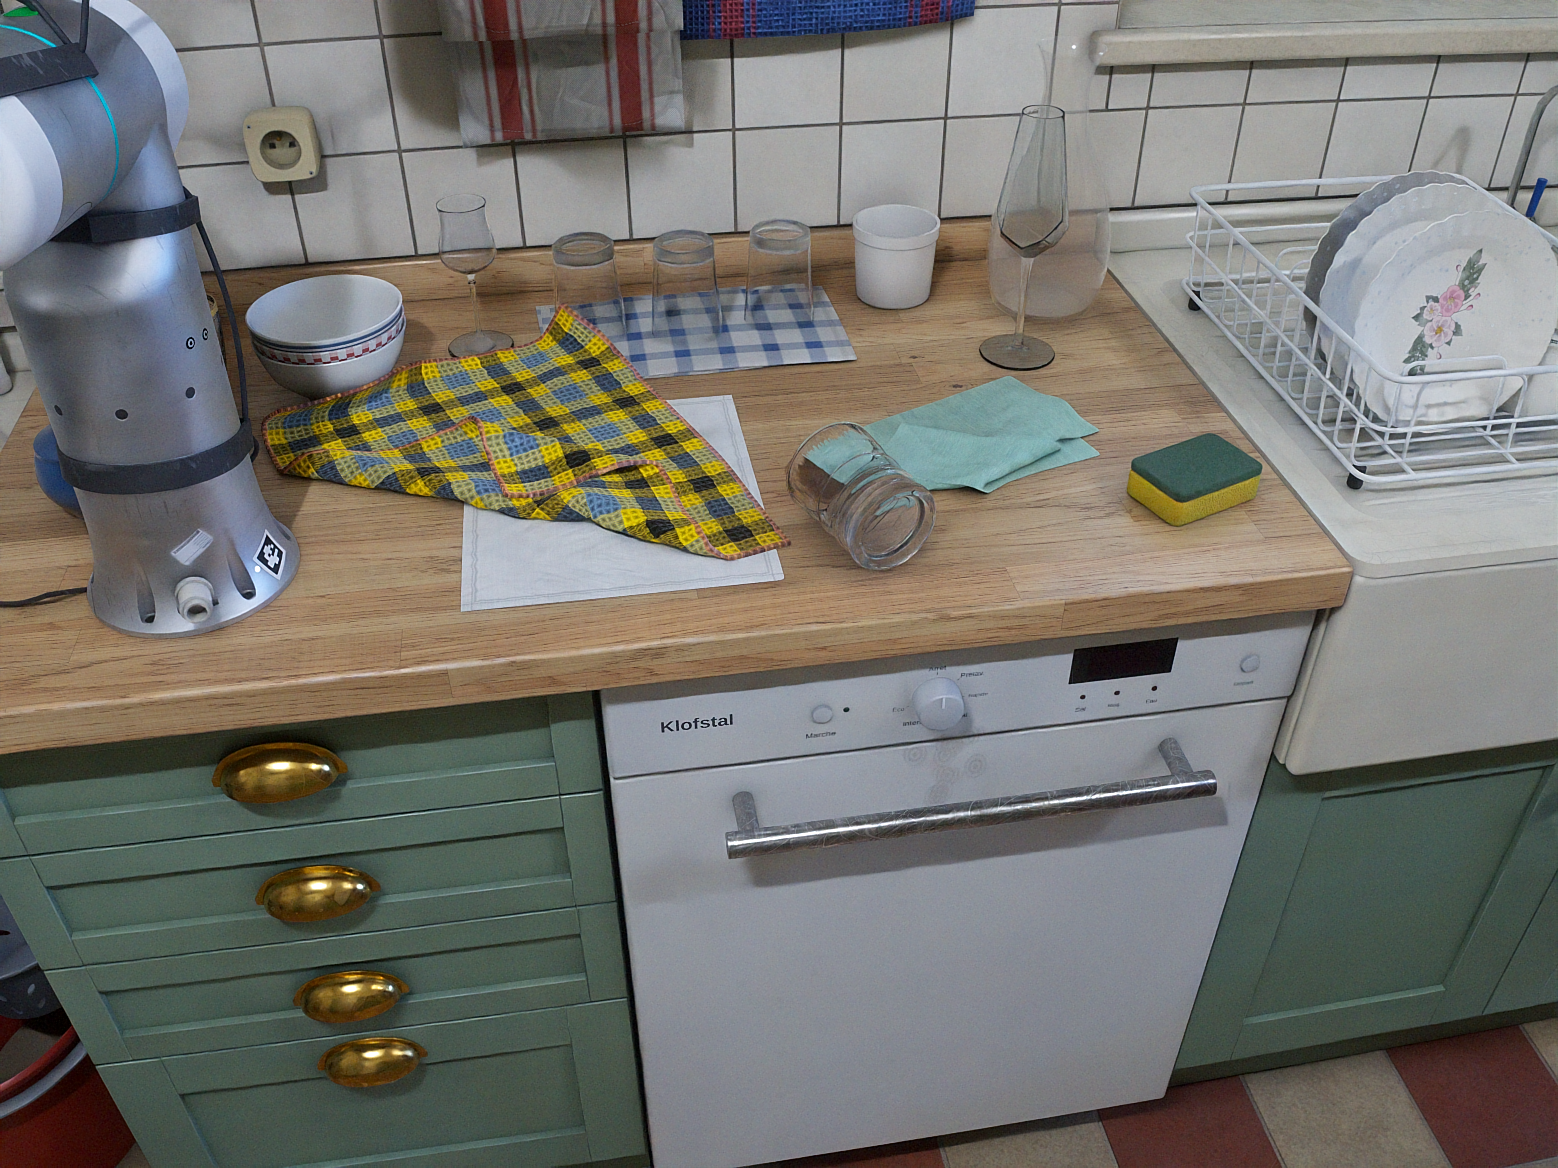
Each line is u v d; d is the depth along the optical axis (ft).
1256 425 4.074
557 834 3.825
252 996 4.028
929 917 4.226
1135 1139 5.418
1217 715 3.892
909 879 4.098
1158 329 4.582
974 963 4.411
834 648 3.371
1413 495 3.856
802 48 4.457
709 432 4.030
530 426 4.038
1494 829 4.580
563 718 3.535
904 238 4.491
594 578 3.467
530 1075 4.489
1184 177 4.965
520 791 3.667
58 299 2.813
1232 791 4.109
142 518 3.136
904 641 3.396
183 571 3.237
